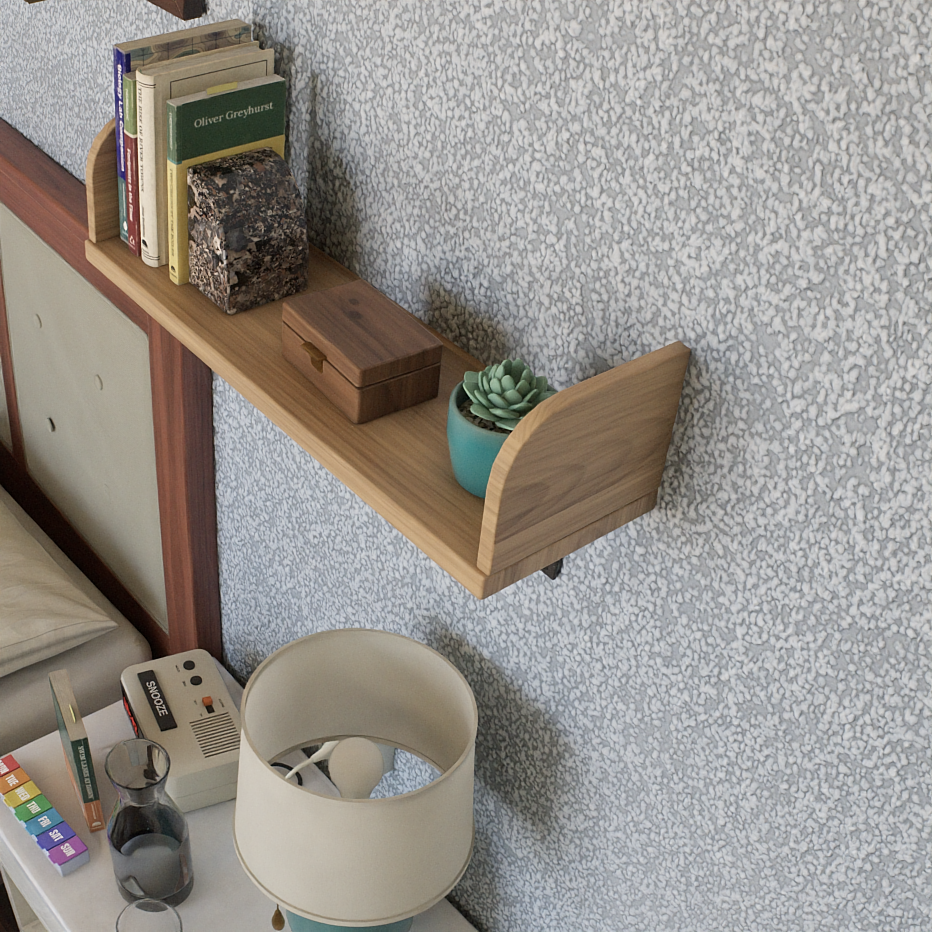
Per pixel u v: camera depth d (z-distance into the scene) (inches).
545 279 39.65
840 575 34.69
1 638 65.02
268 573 62.09
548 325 40.36
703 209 33.87
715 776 41.80
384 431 40.13
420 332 40.86
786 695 37.94
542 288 39.93
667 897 46.34
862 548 33.73
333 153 45.71
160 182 44.79
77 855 57.76
